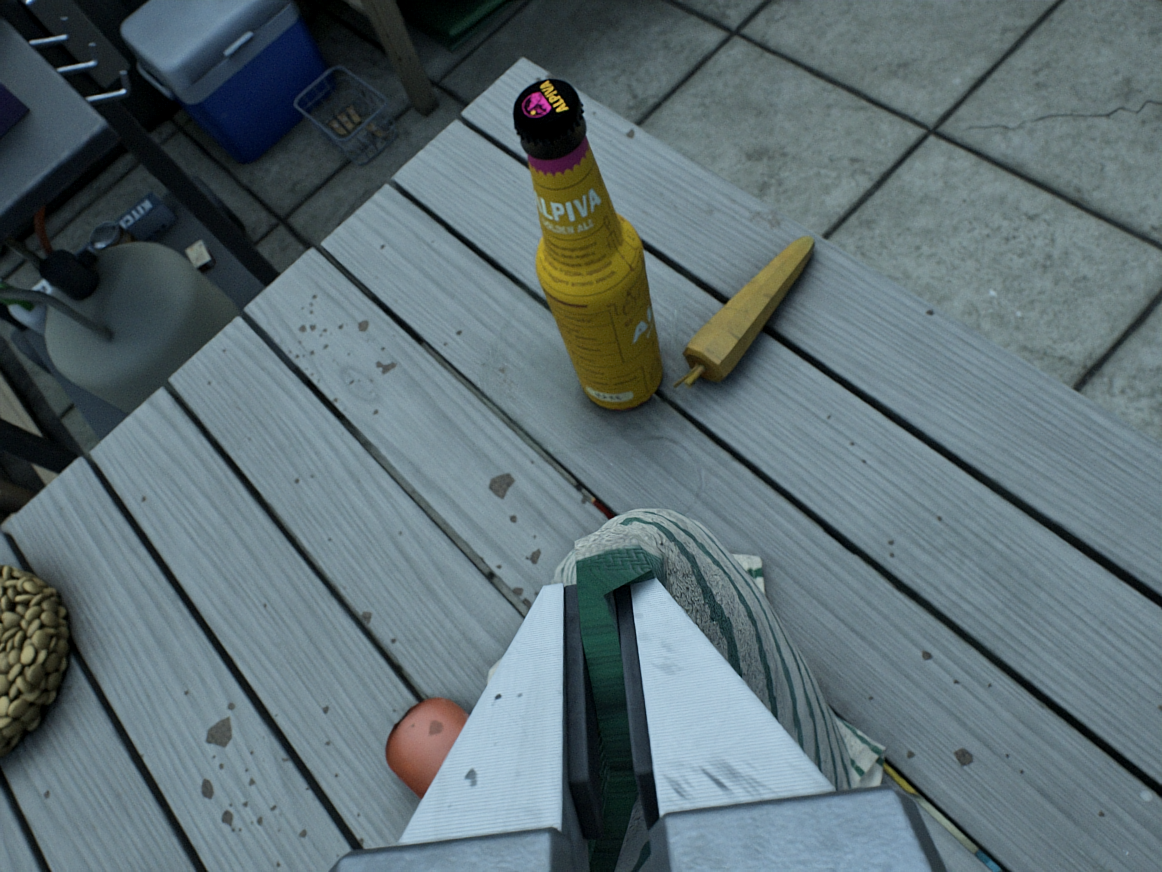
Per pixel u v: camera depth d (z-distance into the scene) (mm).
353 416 523
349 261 577
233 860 429
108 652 496
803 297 483
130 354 1067
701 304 497
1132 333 1147
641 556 90
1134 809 350
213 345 575
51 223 1774
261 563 496
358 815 424
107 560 523
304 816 430
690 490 452
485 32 1694
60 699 491
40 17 713
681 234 521
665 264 515
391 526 486
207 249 1401
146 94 1751
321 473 512
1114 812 351
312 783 443
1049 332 1169
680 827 58
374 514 492
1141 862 342
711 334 453
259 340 567
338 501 501
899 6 1467
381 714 442
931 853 53
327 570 484
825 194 1349
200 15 1493
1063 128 1293
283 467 520
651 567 89
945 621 404
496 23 1697
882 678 392
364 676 453
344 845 419
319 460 516
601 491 464
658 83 1530
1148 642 373
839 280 482
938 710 382
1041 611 388
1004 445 422
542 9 1681
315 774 437
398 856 60
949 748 374
